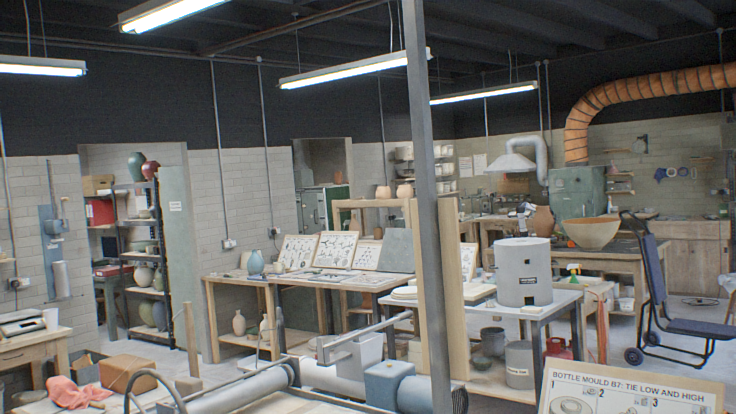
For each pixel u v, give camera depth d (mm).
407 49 2000
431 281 2034
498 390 3913
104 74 5021
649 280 4787
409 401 2353
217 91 5876
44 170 4647
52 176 4691
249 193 6149
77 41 4834
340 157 10669
